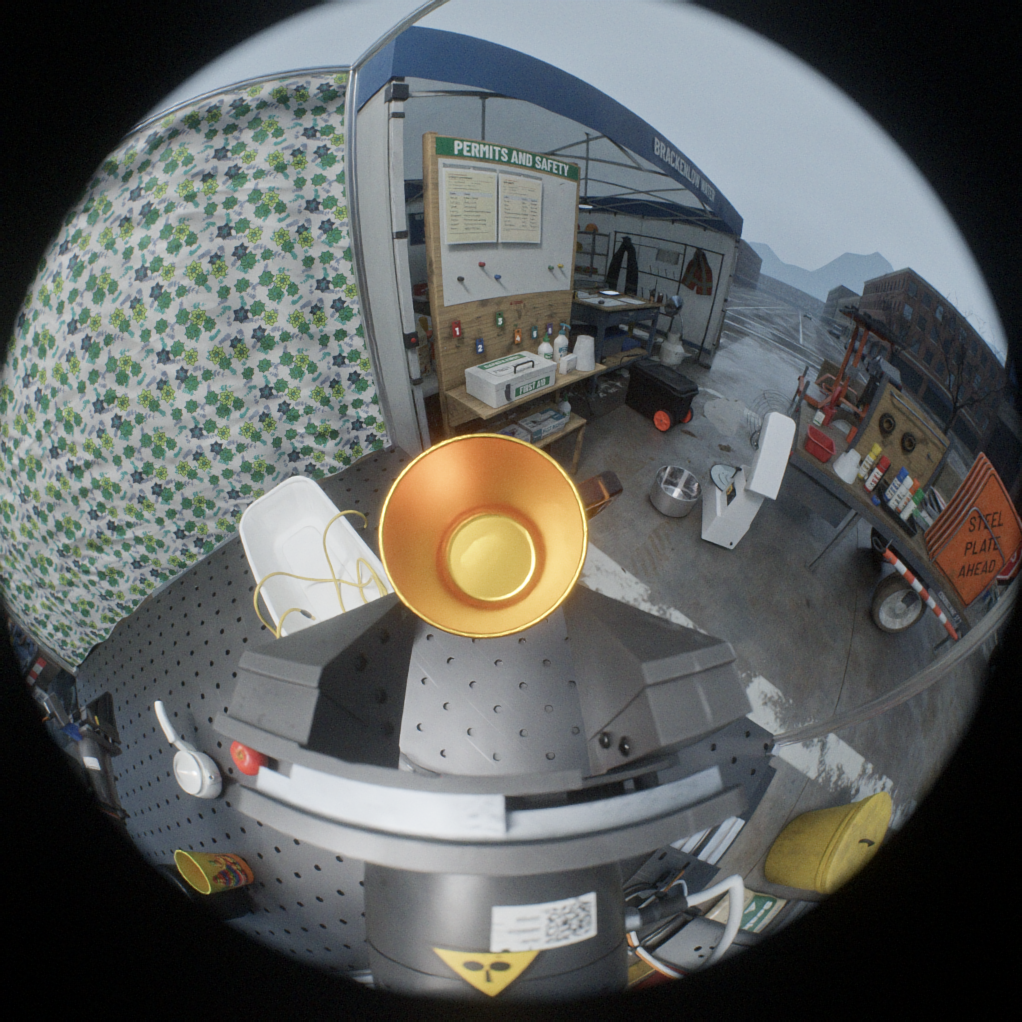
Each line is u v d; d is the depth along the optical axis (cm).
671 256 331.8
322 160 29.8
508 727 36.3
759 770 25.0
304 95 15.0
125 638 30.4
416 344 103.1
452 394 126.4
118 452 27.7
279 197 29.7
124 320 19.4
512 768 31.8
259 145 18.7
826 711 76.8
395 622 10.9
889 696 10.7
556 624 48.2
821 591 129.8
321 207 37.2
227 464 50.4
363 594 50.5
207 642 38.9
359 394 68.6
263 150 20.1
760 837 41.4
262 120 14.4
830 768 51.3
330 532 58.8
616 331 294.3
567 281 135.9
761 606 130.5
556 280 131.1
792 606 126.9
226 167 17.6
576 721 36.7
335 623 8.5
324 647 6.6
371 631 8.6
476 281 106.1
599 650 8.6
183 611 41.3
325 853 17.3
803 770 58.9
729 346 495.8
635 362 247.2
